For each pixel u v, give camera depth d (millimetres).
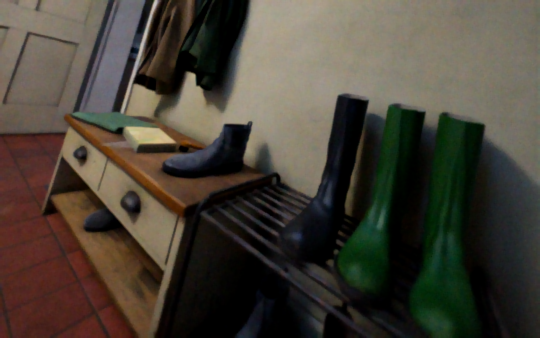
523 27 599
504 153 569
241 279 806
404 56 733
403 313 375
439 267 415
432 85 677
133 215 681
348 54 830
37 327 625
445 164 489
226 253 718
